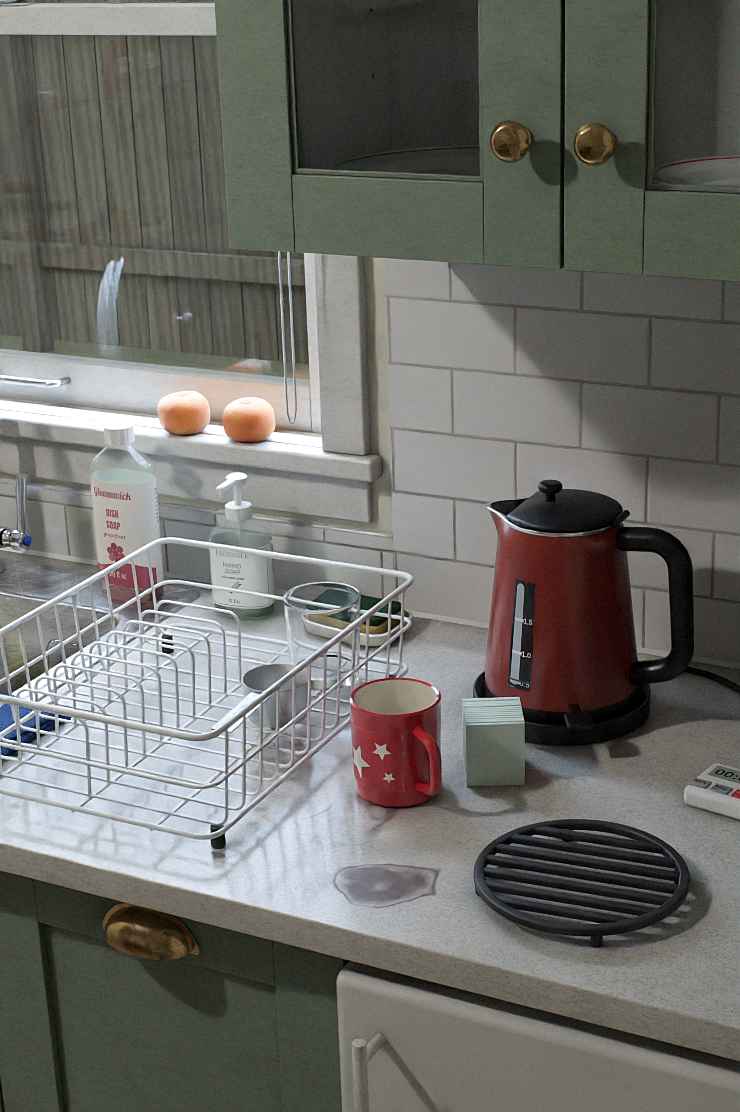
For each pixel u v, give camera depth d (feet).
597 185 4.800
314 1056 5.129
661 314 5.956
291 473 6.826
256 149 5.235
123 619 6.834
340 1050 4.916
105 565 6.978
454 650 6.474
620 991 4.447
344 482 6.730
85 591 7.122
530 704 5.743
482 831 5.224
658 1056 4.450
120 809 5.420
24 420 7.268
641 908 4.697
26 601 7.106
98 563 7.021
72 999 5.553
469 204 4.987
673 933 4.685
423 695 5.478
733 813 5.229
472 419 6.409
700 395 5.988
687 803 5.321
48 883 5.394
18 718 5.544
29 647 7.164
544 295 6.125
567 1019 4.597
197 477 7.035
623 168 4.752
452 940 4.687
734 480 6.032
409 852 5.123
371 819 5.312
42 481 7.454
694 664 6.292
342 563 6.189
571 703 5.708
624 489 6.228
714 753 5.645
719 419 5.985
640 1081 4.477
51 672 6.382
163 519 7.195
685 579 5.601
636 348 6.036
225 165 5.300
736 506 6.060
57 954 5.517
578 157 4.704
